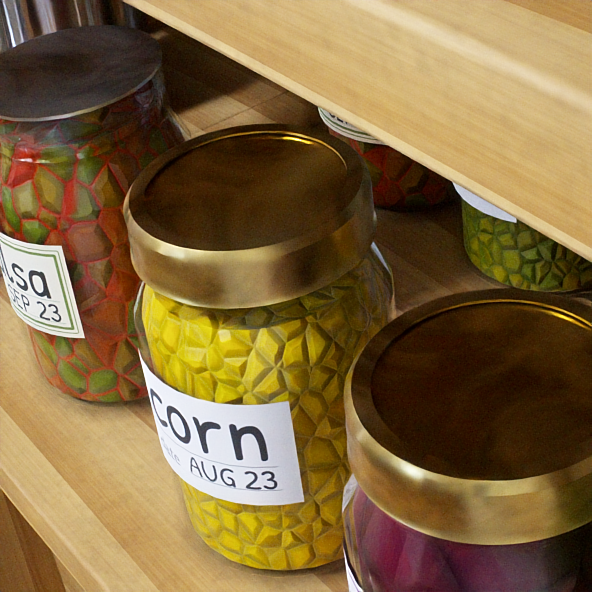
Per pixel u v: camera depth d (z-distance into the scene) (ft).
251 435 1.316
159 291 1.276
